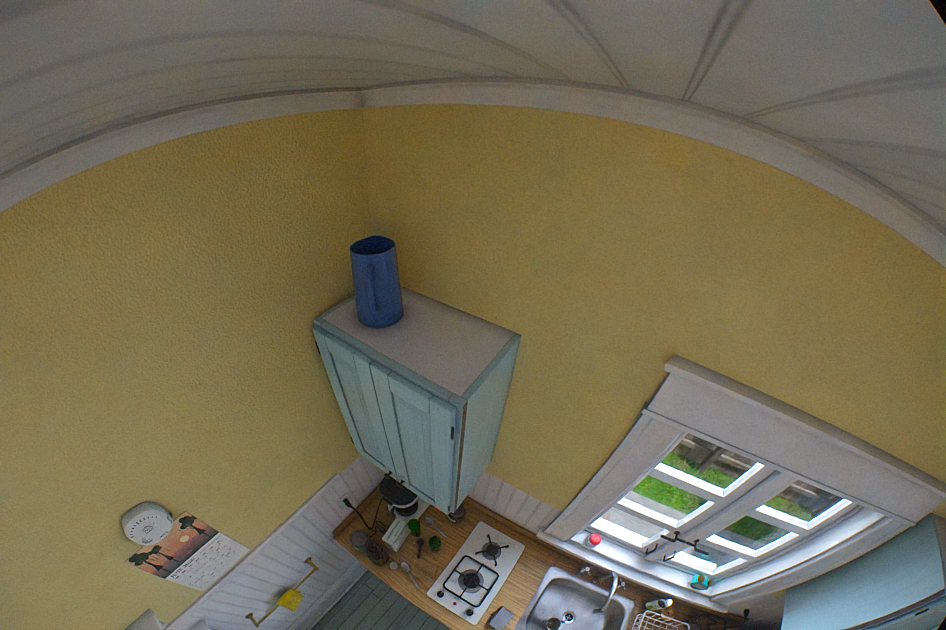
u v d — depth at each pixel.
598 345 0.689
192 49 0.128
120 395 0.438
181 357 0.555
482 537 1.439
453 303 0.894
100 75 0.093
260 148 0.546
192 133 0.409
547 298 0.709
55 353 0.301
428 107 0.617
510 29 0.179
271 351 0.777
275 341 0.779
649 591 1.099
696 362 0.557
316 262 0.807
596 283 0.619
